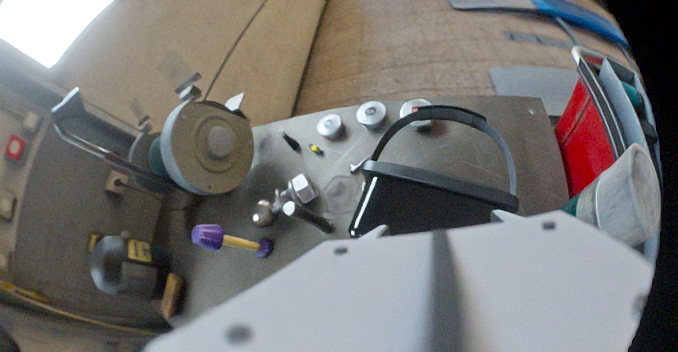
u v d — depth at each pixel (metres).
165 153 0.349
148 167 0.549
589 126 0.105
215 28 1.075
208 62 1.082
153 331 0.834
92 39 0.498
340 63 1.787
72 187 0.589
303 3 1.910
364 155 0.394
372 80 1.526
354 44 1.786
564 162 0.198
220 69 1.161
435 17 1.372
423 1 1.508
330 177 0.418
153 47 0.782
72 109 0.255
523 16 0.809
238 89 1.300
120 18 0.576
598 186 0.051
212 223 0.571
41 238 0.446
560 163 0.181
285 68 1.702
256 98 1.443
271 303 0.053
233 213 0.535
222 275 0.488
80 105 0.266
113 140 0.743
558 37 0.569
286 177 0.478
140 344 0.741
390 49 1.532
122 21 0.592
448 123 0.320
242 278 0.453
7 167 0.288
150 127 0.547
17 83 0.246
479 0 1.075
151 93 0.831
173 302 0.510
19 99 0.284
